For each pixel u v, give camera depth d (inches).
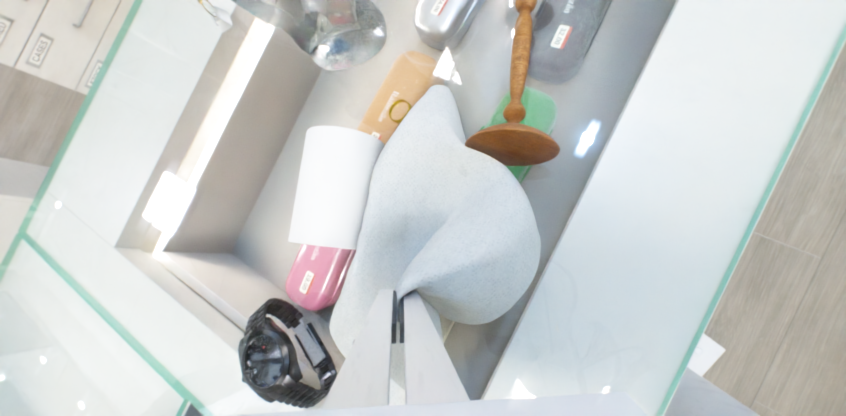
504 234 7.18
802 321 34.93
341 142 8.41
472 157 8.27
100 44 52.14
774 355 35.16
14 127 83.35
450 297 6.72
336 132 8.43
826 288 34.78
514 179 8.06
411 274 6.37
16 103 84.76
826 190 35.99
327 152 8.37
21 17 44.45
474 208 7.90
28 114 82.43
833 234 35.27
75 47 49.94
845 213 35.25
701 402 18.48
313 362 9.96
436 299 6.97
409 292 6.50
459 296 6.76
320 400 8.96
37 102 82.10
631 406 2.63
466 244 6.86
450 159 8.53
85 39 50.49
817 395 33.74
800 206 36.42
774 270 36.23
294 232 8.38
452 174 8.78
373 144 8.91
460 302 6.92
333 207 8.22
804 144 37.15
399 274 9.24
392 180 8.78
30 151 79.79
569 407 2.60
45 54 47.64
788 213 36.63
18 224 55.26
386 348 4.61
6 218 53.73
